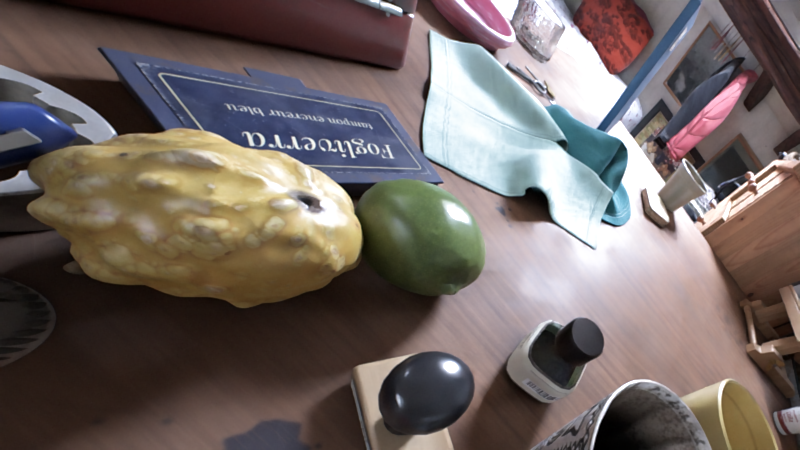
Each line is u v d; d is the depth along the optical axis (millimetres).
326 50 200
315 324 133
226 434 103
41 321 87
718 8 2148
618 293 330
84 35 125
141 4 136
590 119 551
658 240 502
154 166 79
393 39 224
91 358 92
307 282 109
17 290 86
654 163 2881
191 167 82
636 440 142
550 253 278
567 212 329
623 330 303
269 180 94
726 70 1926
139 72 121
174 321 106
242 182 89
